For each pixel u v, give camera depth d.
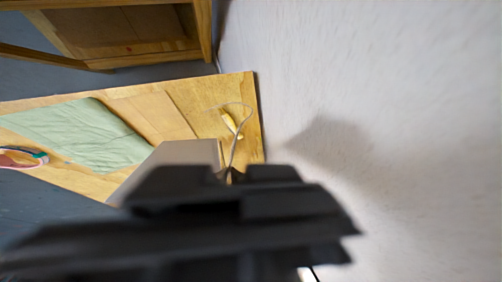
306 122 0.168
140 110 0.236
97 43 0.525
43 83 0.736
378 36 0.075
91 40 0.515
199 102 0.257
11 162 0.236
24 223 1.432
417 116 0.071
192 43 0.637
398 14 0.065
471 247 0.070
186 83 0.229
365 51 0.083
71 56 0.567
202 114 0.275
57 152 0.238
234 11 0.262
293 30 0.133
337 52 0.099
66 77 0.743
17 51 0.389
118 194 0.139
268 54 0.197
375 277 0.150
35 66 0.686
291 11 0.127
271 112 0.269
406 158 0.083
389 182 0.098
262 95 0.283
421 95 0.067
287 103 0.196
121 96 0.218
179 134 0.289
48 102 0.200
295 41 0.136
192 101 0.252
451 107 0.060
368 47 0.081
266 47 0.195
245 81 0.252
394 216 0.103
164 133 0.278
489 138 0.054
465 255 0.073
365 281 0.171
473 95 0.054
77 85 0.778
